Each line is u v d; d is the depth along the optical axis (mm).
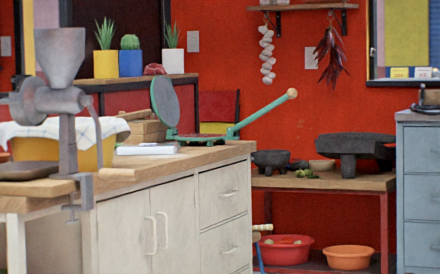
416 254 4953
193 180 3607
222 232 3843
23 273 2670
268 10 5506
